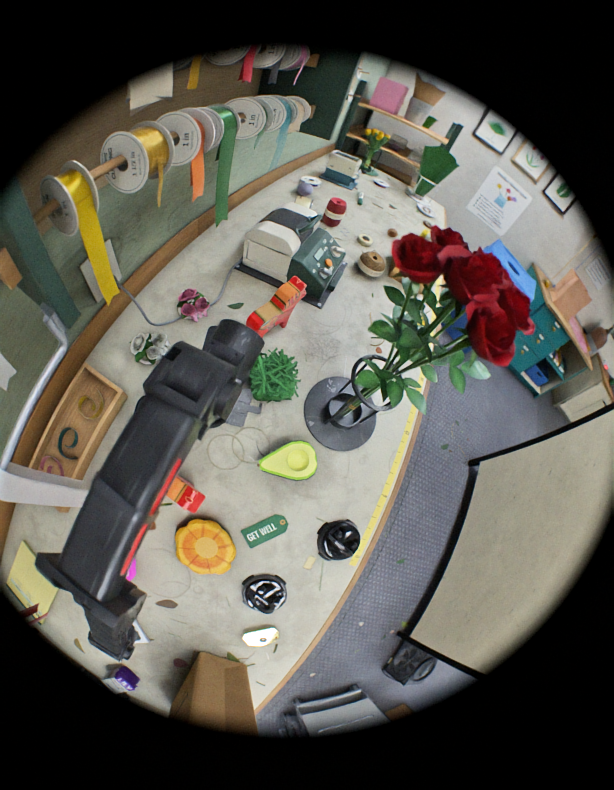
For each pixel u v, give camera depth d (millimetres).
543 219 1068
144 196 416
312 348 635
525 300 185
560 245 1108
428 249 194
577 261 1062
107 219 368
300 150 879
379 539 1354
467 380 1865
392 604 1205
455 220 1680
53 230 260
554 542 581
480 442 1697
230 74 261
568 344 1603
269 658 368
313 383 605
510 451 1231
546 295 1253
